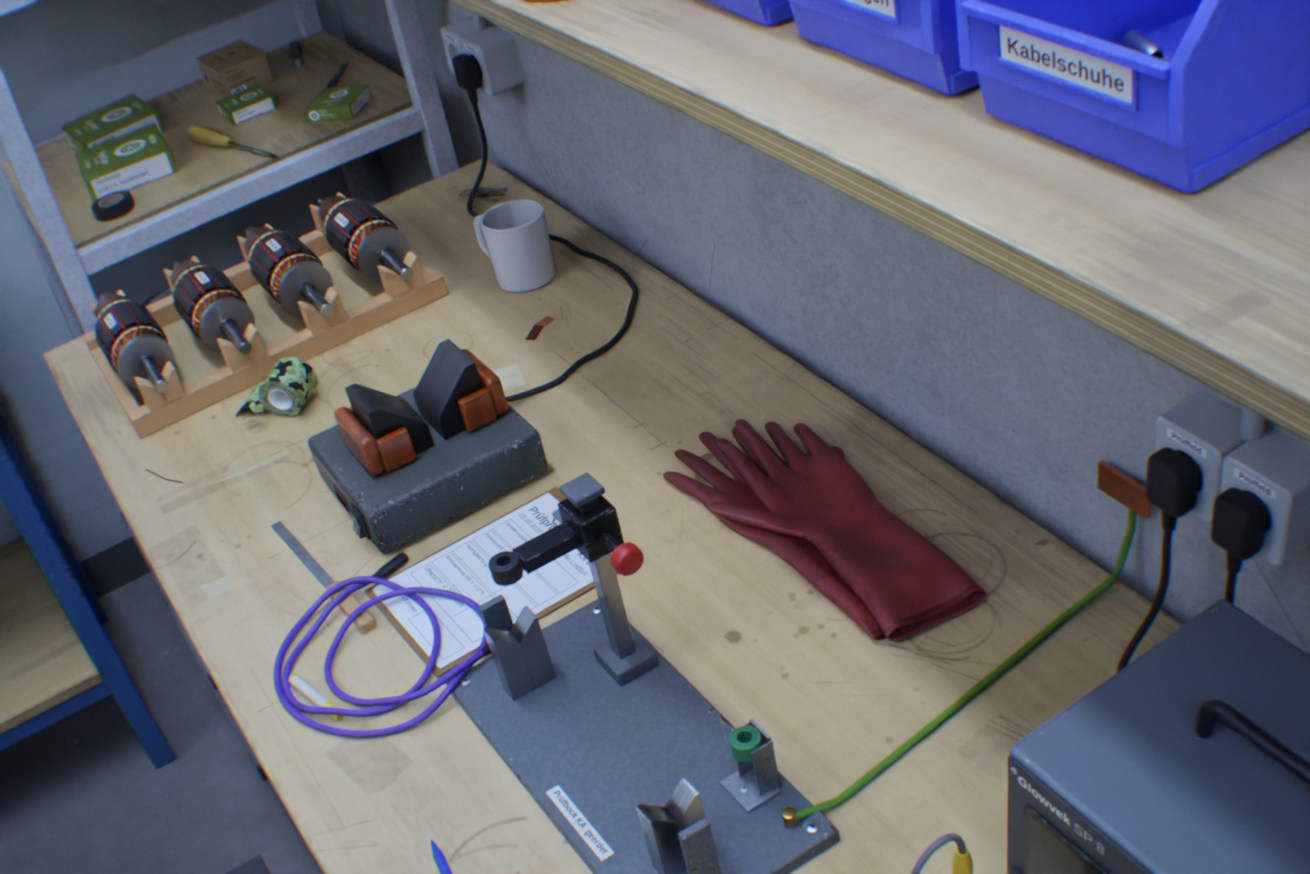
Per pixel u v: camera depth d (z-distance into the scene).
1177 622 1.243
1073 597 1.290
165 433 1.753
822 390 1.598
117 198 2.073
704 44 0.965
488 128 2.204
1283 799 0.888
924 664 1.259
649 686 1.274
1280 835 0.867
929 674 1.249
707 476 1.495
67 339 2.600
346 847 1.200
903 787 1.158
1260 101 0.713
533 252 1.836
